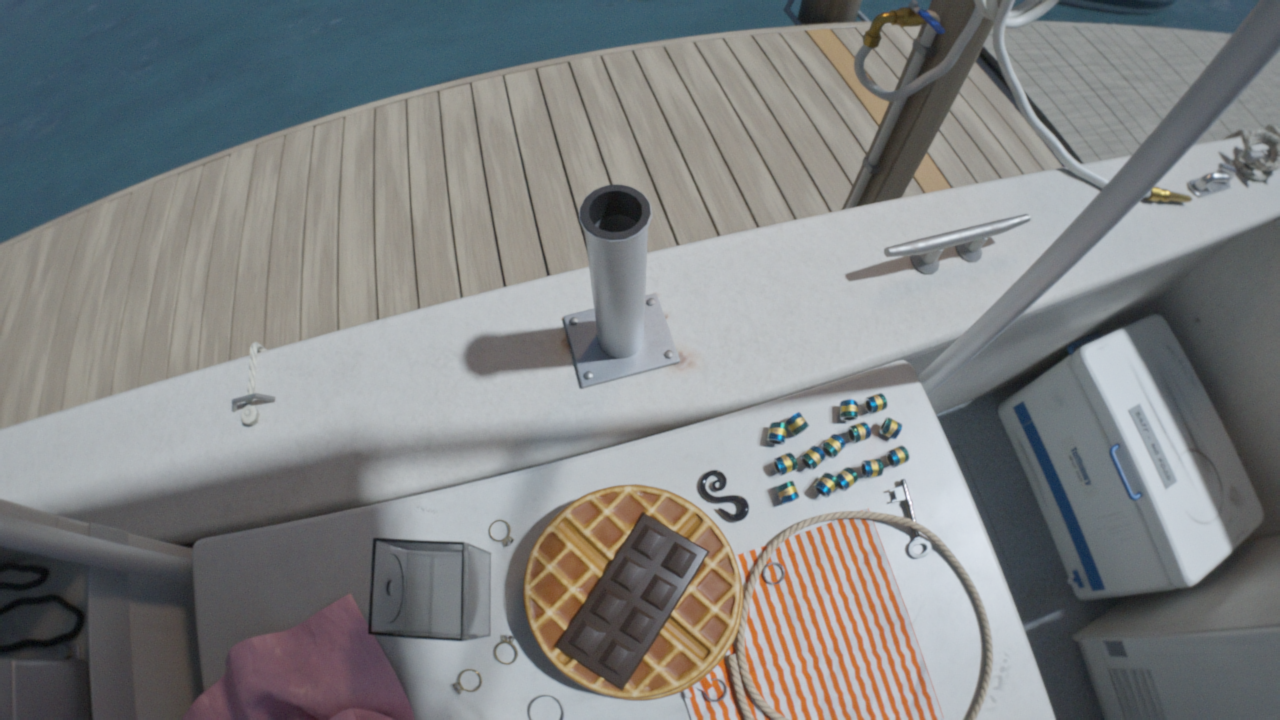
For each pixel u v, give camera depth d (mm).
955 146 2117
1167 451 969
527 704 410
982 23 834
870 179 1257
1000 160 2096
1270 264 882
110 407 573
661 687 388
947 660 425
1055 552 1228
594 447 588
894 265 696
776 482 507
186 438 562
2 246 1834
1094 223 327
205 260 1789
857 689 416
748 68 2284
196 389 592
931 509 493
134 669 363
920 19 839
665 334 637
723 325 650
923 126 1061
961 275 692
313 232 1847
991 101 2285
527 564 434
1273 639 583
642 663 399
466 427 587
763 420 535
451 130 2080
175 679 410
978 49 892
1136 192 289
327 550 462
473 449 576
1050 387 1195
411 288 1743
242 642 387
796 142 2076
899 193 1268
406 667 418
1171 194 768
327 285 1744
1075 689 1054
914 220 732
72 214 1916
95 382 1537
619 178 1965
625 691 387
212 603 427
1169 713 792
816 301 668
